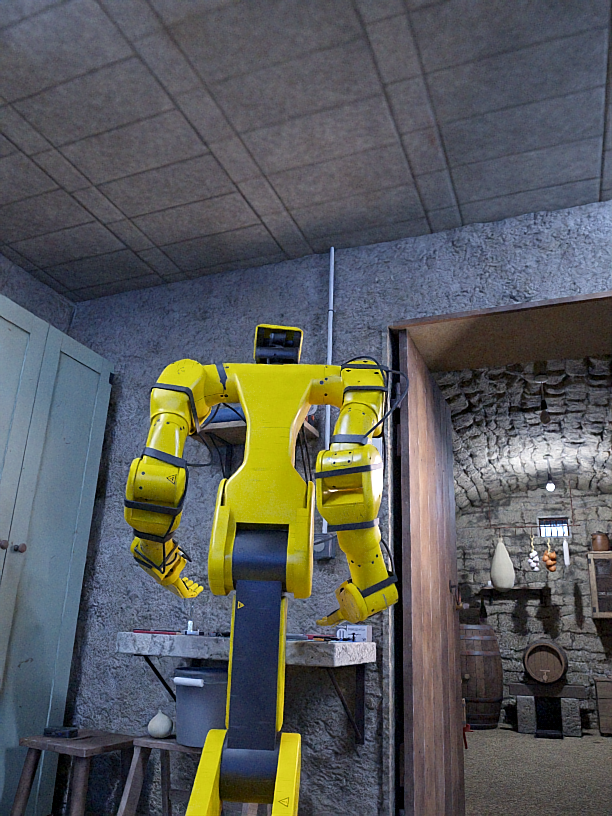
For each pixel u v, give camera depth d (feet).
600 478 19.542
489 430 15.501
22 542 6.871
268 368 5.057
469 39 5.214
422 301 7.549
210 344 8.548
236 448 7.868
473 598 21.581
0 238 8.246
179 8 5.040
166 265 8.758
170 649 5.812
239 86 5.783
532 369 12.090
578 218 7.162
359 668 6.362
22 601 6.821
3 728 6.407
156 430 4.610
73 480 7.754
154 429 4.622
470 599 21.618
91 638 7.731
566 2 4.847
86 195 7.358
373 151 6.522
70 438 7.773
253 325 8.396
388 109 5.979
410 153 6.527
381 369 4.799
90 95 5.929
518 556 21.520
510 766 13.242
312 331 8.027
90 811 6.996
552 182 6.846
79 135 6.435
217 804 3.906
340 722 6.340
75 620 7.516
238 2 4.976
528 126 6.099
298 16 5.078
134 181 7.098
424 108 5.948
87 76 5.716
